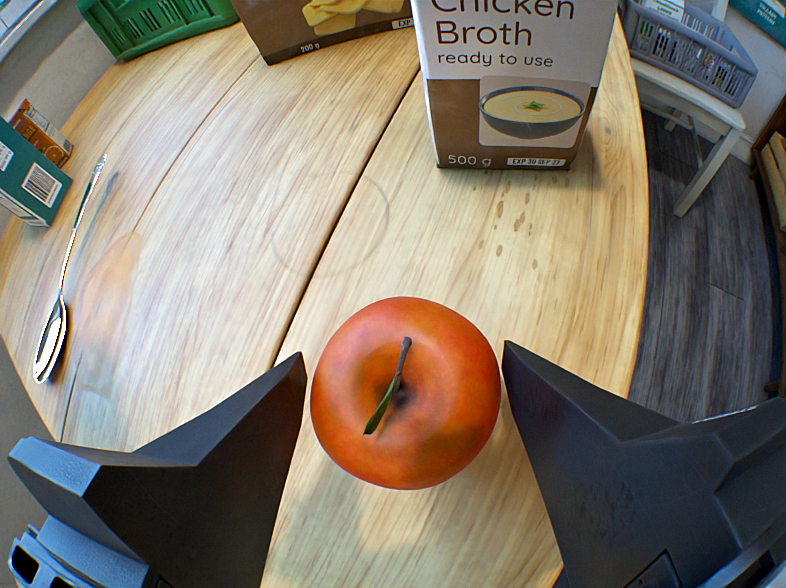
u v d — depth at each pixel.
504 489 0.122
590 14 0.076
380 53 0.222
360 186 0.180
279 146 0.203
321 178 0.187
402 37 0.226
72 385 0.179
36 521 0.388
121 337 0.180
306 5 0.196
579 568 0.054
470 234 0.161
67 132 0.345
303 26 0.214
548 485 0.072
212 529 0.051
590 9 0.074
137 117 0.274
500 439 0.130
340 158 0.190
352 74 0.217
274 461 0.079
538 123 0.133
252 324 0.165
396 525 0.125
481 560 0.113
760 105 0.590
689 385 0.708
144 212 0.213
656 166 0.936
